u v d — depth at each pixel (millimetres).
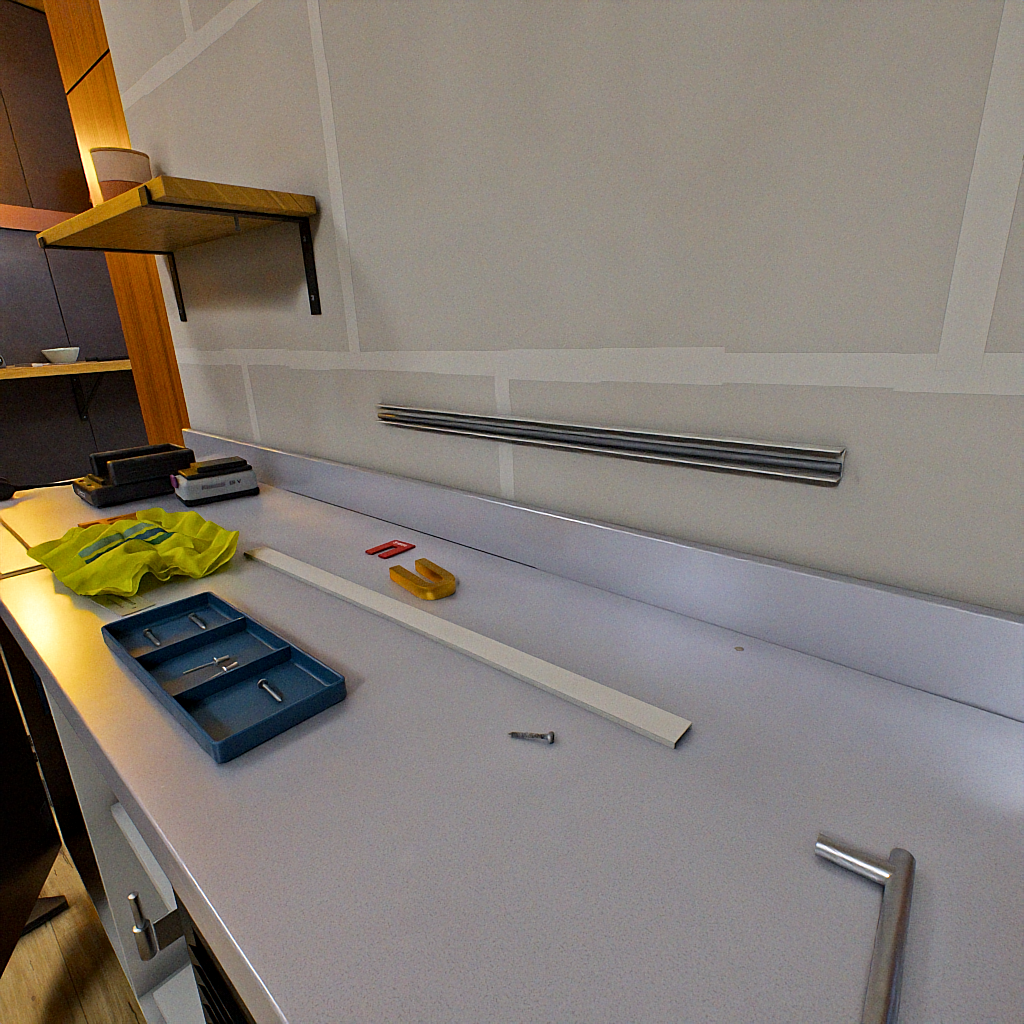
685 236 505
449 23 616
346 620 595
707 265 499
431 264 718
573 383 620
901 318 419
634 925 287
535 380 653
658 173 508
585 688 459
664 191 508
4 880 1113
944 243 394
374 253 785
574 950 277
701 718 429
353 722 441
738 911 292
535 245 610
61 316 3050
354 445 932
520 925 289
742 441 500
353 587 656
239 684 490
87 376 3178
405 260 748
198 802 373
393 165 721
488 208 639
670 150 497
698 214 494
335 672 473
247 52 865
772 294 470
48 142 2935
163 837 350
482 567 709
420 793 372
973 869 310
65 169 3004
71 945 1245
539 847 330
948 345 405
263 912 302
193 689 466
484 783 377
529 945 280
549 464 669
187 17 949
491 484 742
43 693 1126
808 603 494
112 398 3294
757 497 518
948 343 405
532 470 689
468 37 604
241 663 520
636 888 305
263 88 861
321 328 914
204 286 1149
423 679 490
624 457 600
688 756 393
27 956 1230
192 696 466
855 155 414
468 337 706
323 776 389
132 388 3378
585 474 638
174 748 423
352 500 944
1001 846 322
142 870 971
